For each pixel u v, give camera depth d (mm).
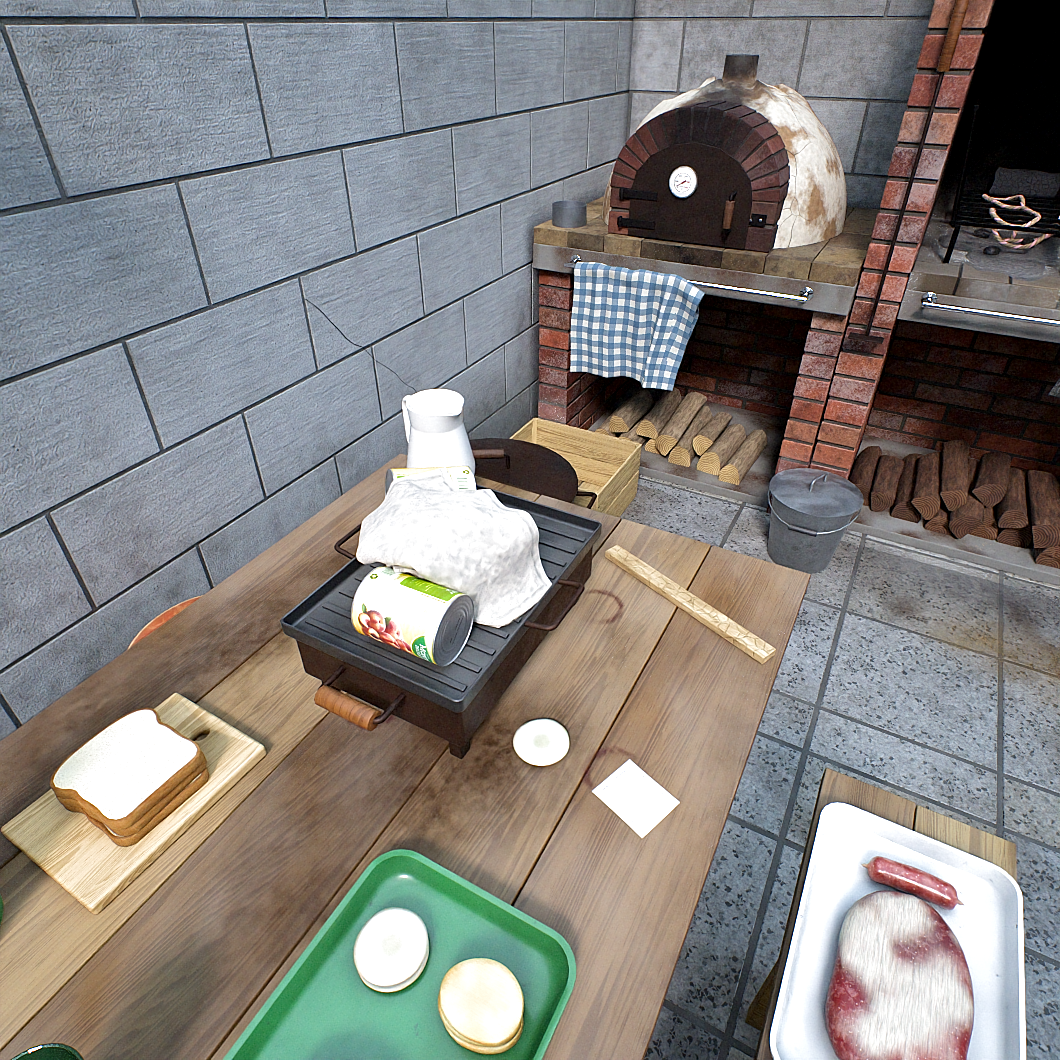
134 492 1291
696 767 749
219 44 1195
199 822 700
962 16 1515
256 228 1363
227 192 1287
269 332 1463
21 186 999
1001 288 1768
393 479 847
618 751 766
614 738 780
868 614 2012
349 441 1784
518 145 2084
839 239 2111
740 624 926
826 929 890
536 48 2026
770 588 985
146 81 1108
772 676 853
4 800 720
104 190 1101
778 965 860
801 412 2183
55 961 597
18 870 661
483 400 2325
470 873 657
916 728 1688
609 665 868
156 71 1117
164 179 1180
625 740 778
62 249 1069
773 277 1979
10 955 601
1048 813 1506
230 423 1439
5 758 762
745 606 955
